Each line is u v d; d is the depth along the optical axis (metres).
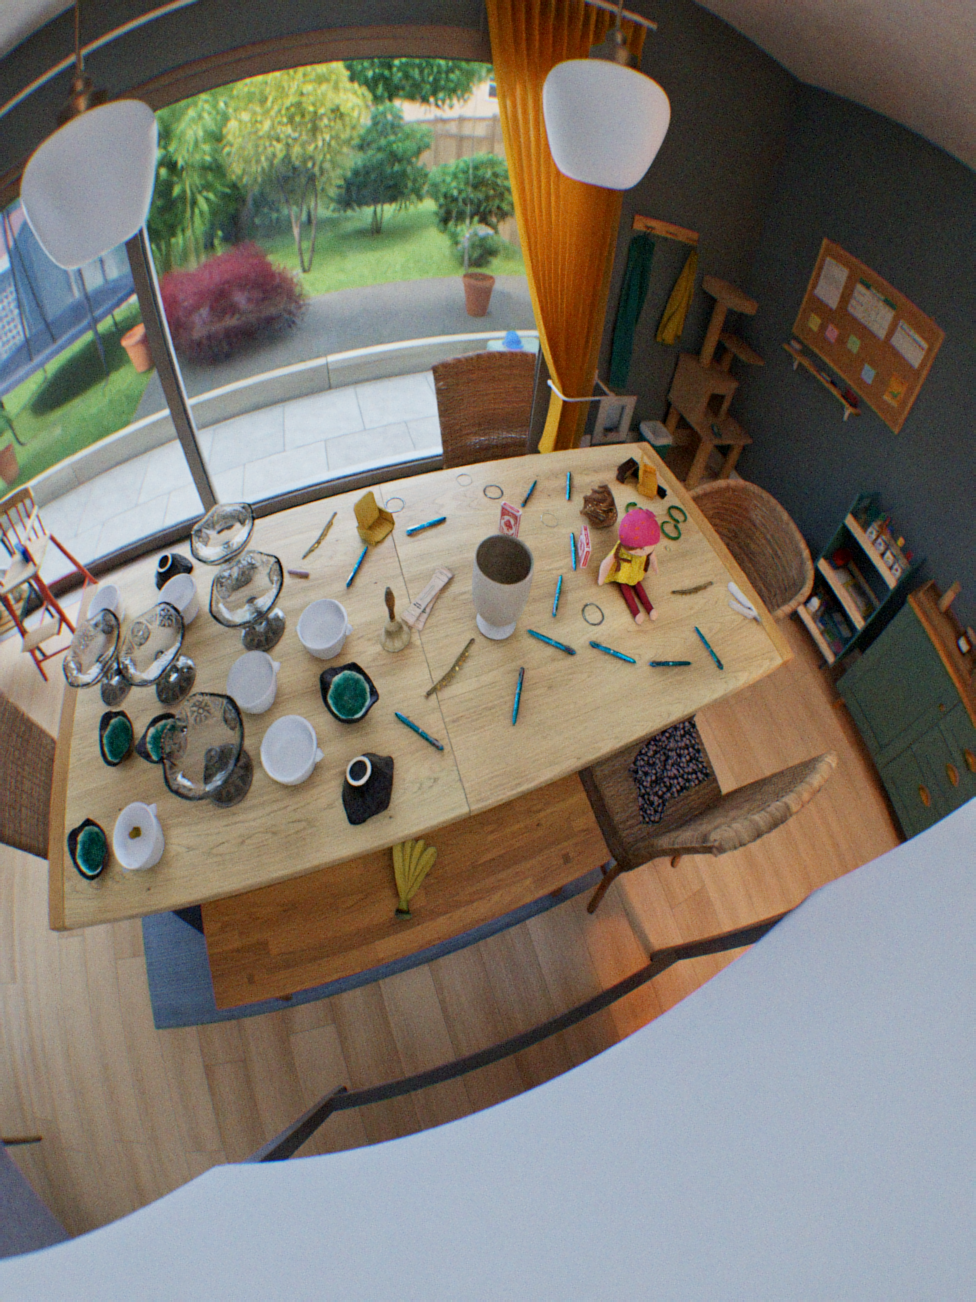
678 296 2.028
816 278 1.656
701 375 2.319
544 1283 0.152
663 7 0.825
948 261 0.832
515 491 1.453
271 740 0.912
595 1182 0.256
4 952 1.006
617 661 1.151
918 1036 0.152
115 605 1.023
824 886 0.696
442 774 0.966
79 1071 0.905
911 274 1.080
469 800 0.943
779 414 2.295
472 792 0.952
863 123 0.845
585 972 1.410
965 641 1.243
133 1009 1.115
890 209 1.007
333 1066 1.181
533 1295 0.143
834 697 2.092
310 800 0.908
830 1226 0.082
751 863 1.624
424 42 0.944
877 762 1.726
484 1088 1.196
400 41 0.916
